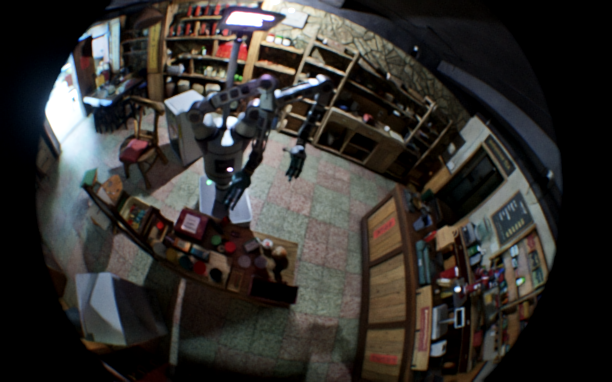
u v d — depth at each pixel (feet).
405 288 4.110
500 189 4.872
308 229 7.342
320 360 4.116
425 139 9.093
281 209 7.496
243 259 3.582
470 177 13.545
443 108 7.964
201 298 4.405
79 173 3.808
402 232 5.260
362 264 7.055
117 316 1.275
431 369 1.949
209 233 3.669
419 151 11.071
